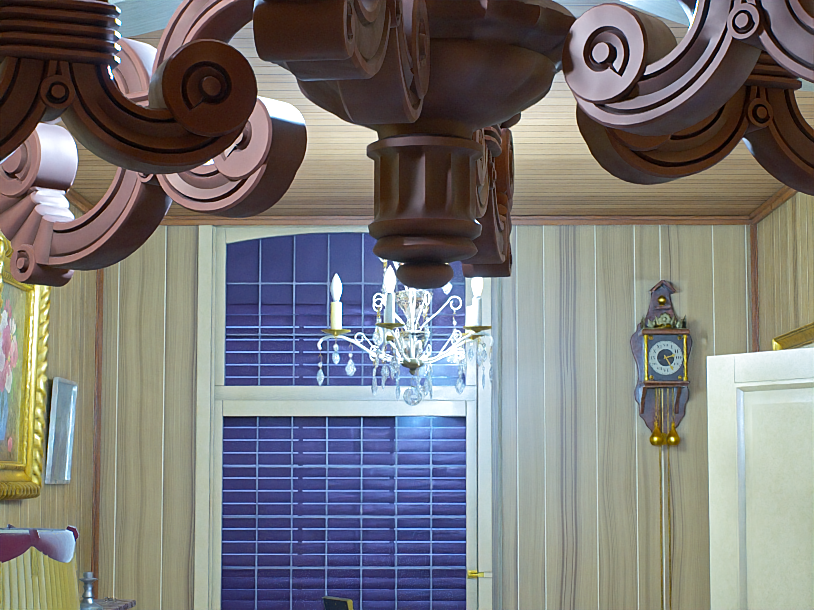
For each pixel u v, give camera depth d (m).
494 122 1.061
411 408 6.946
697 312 6.957
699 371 6.935
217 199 1.139
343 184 6.235
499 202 1.381
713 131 1.112
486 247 1.310
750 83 1.119
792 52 0.894
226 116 0.992
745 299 6.961
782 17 0.898
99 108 0.972
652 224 6.976
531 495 6.893
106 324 6.970
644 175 1.096
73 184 6.238
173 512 6.897
